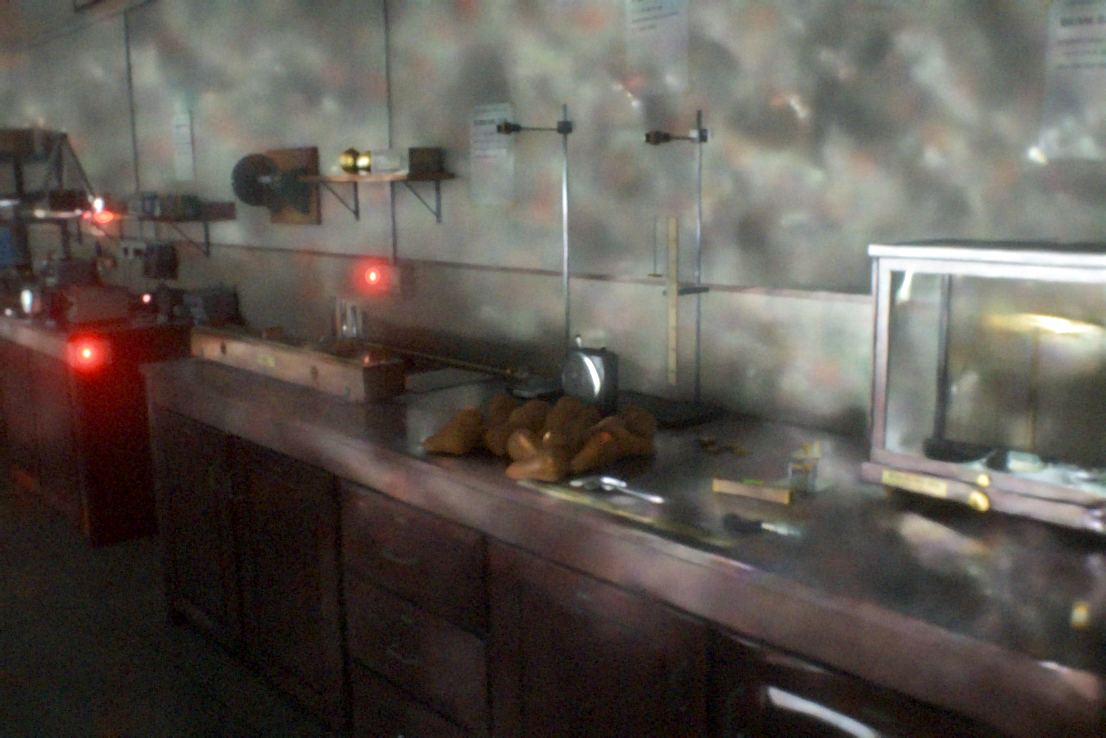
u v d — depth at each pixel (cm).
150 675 313.1
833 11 223.0
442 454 221.7
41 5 613.3
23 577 392.8
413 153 325.0
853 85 221.8
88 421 417.7
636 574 177.1
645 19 262.8
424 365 327.7
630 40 267.5
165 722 285.3
